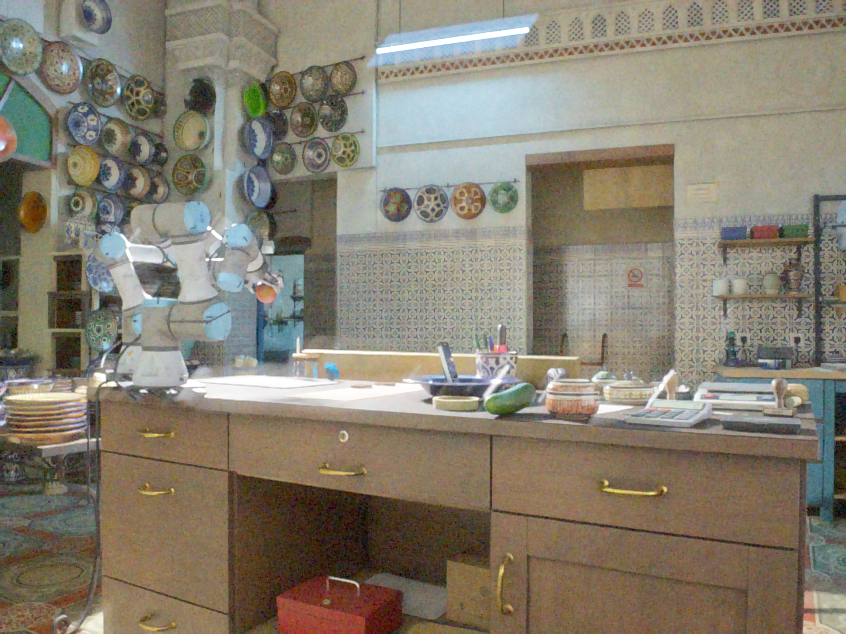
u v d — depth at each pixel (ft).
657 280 19.690
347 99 18.523
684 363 15.527
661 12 15.740
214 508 5.241
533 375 6.061
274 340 31.610
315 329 23.457
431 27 17.784
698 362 15.425
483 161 17.251
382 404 4.752
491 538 4.141
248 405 4.955
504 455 4.045
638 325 19.862
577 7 16.494
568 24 16.496
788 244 14.590
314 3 19.171
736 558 3.395
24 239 16.244
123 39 18.164
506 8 17.103
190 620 5.368
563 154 16.522
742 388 4.567
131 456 5.754
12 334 22.012
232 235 5.527
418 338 17.743
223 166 18.638
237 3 18.126
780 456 3.230
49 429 7.612
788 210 14.845
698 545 3.488
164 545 5.528
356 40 18.408
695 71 15.547
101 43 17.423
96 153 17.240
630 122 15.986
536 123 16.804
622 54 16.116
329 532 6.224
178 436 5.454
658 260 19.691
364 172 18.372
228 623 5.158
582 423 3.788
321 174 19.105
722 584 3.425
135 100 18.530
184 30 18.355
